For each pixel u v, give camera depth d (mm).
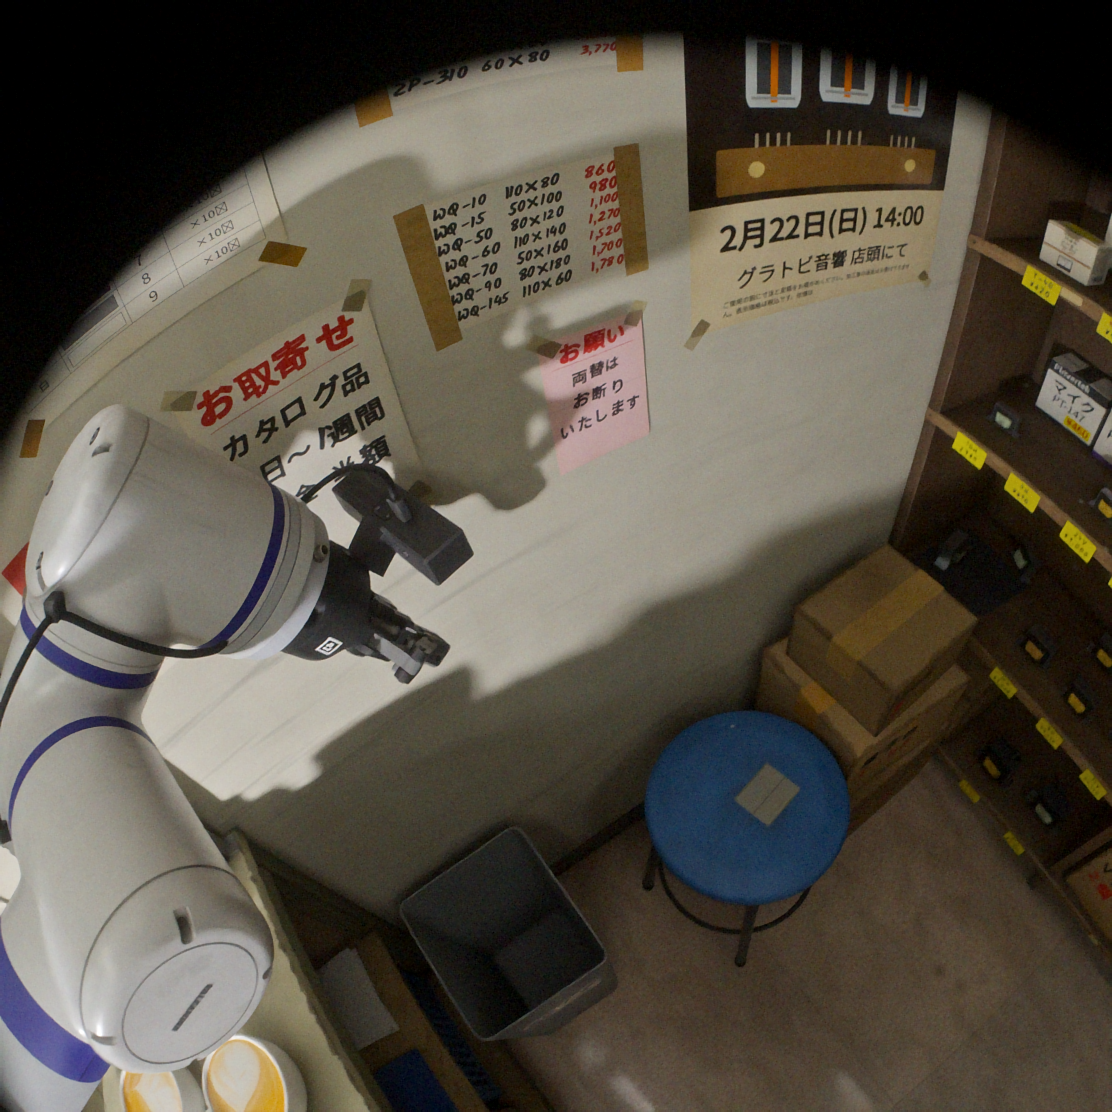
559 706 923
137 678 251
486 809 1013
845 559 1112
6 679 199
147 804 204
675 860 971
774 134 356
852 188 444
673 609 912
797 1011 1297
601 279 432
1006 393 880
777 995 1312
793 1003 1304
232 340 289
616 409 565
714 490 756
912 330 692
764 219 446
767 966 1336
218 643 292
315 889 813
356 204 262
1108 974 1279
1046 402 839
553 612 758
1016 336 775
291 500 305
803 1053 1263
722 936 1363
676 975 1335
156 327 237
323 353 346
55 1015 164
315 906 814
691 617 958
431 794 883
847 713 1067
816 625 980
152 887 178
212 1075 478
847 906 1377
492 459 531
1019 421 808
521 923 1331
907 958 1328
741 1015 1299
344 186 244
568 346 473
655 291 470
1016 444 823
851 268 549
